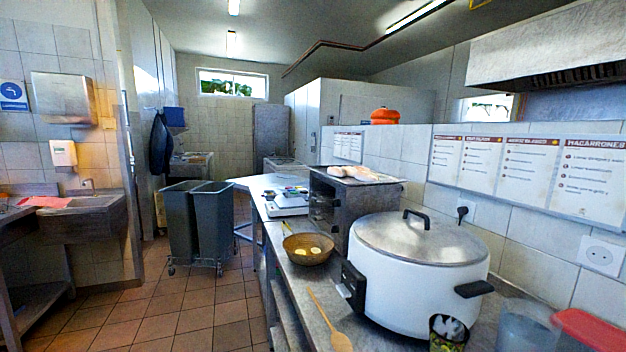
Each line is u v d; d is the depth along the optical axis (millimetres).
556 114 3035
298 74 6238
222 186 2720
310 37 4196
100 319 1877
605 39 1922
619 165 611
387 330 706
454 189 1057
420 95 4586
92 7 1761
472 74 2954
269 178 3424
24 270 1955
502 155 868
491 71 2744
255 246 2513
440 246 650
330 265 1039
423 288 613
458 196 1057
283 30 3942
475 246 677
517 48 2495
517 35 2490
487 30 3679
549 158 742
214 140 5906
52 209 1648
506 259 885
